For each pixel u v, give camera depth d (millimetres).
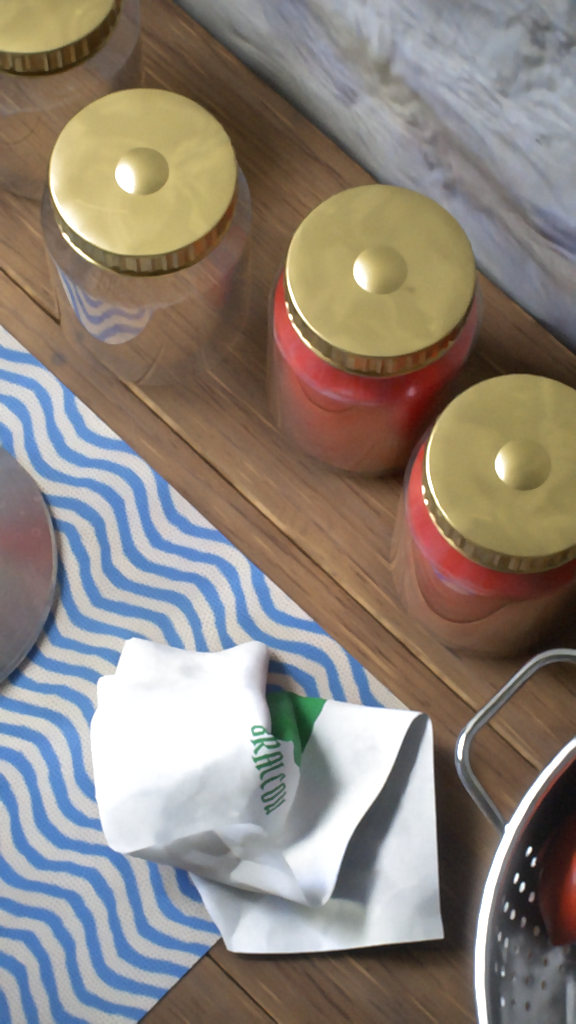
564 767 877
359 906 970
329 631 1022
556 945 902
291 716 981
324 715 998
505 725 1010
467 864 992
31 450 1045
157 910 983
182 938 980
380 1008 973
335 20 1010
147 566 1029
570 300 1036
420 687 1015
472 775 878
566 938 899
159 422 1051
